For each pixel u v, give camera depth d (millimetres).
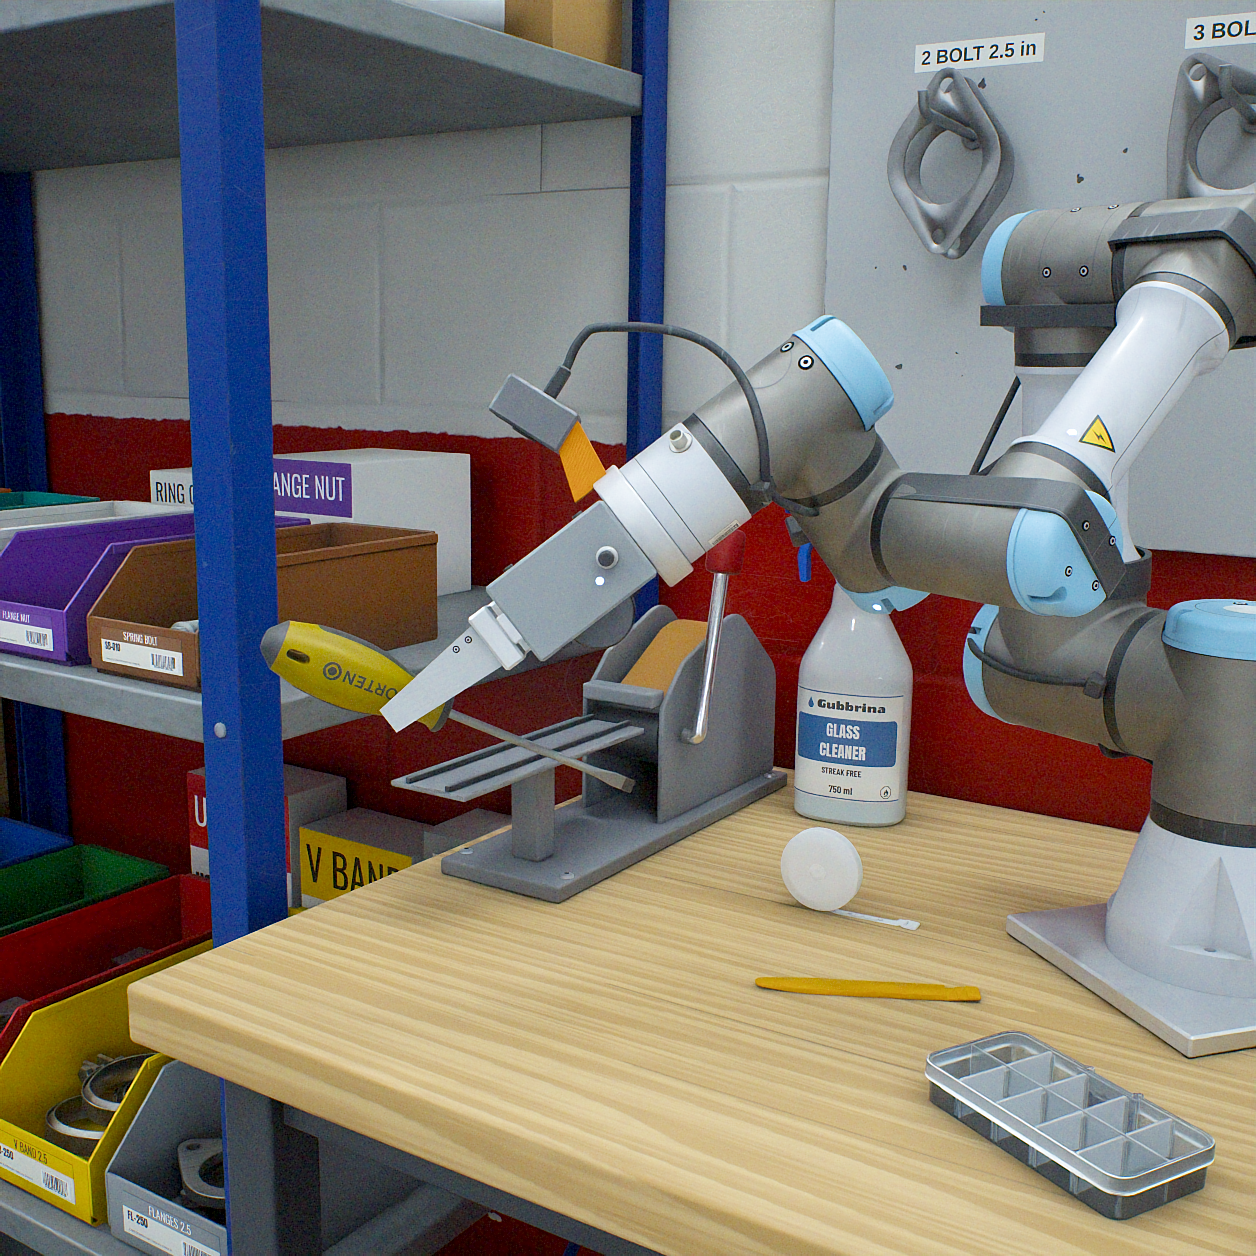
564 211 1325
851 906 959
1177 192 965
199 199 866
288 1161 867
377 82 1112
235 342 877
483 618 743
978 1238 597
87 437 1739
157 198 1612
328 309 1499
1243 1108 703
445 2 1118
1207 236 757
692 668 1096
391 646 1113
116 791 1812
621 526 738
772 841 1085
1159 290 759
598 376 1332
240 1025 777
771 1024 787
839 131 1150
